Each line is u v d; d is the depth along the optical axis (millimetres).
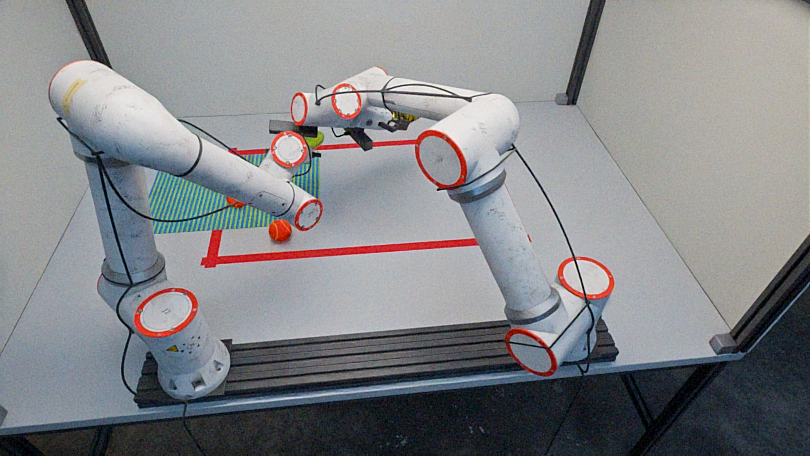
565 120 1985
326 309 1306
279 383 1110
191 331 977
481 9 1793
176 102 1898
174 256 1427
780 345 2093
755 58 1151
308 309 1304
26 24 1375
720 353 1228
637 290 1373
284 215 1074
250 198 968
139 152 767
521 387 1933
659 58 1503
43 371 1163
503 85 2015
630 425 1834
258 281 1368
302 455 1733
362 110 1307
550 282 1387
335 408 1857
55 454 1718
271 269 1399
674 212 1481
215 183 885
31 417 1085
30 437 1758
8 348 1204
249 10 1701
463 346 1189
